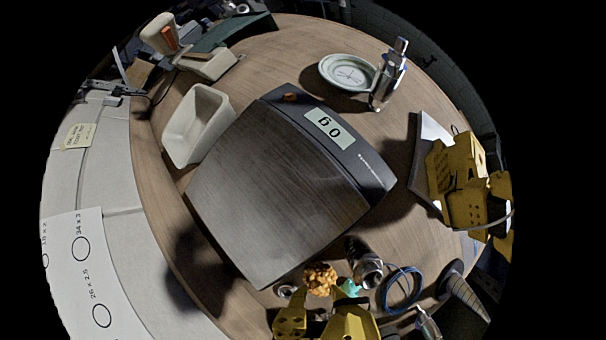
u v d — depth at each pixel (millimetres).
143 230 168
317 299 199
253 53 155
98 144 105
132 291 102
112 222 118
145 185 186
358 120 141
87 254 58
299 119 139
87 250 60
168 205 213
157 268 156
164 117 255
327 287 155
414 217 136
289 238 154
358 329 57
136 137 206
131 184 181
